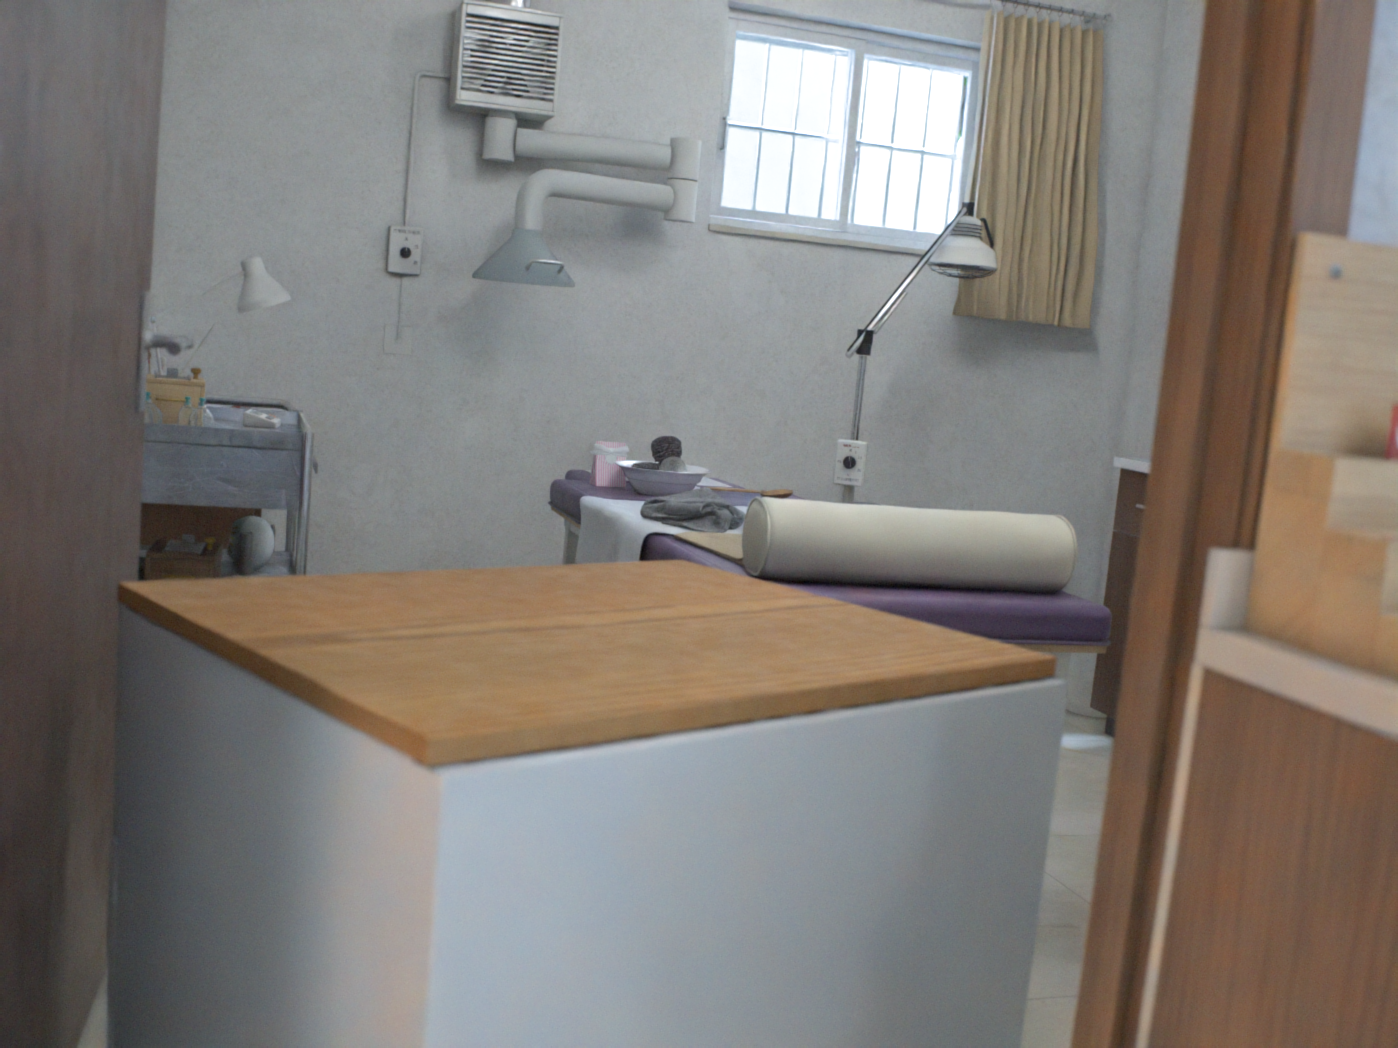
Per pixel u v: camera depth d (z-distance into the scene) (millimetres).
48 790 1360
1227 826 1066
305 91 4246
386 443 4468
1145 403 5054
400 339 4420
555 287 4546
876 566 2536
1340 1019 944
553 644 1376
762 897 1256
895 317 4890
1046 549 2611
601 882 1131
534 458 4608
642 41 4509
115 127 1505
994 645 1566
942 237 4374
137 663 1446
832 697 1306
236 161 4220
